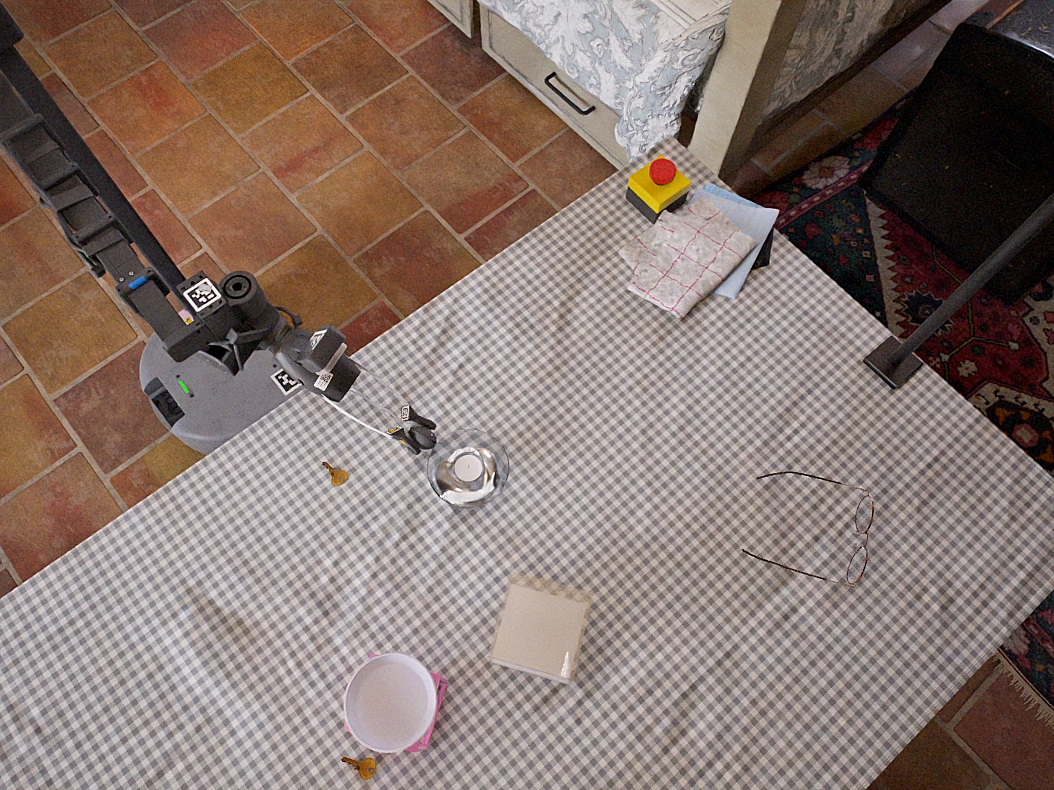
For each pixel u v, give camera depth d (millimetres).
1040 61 1547
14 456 1848
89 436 1868
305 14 2388
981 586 1033
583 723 967
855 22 1584
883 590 1030
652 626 1012
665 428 1115
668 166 1192
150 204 2121
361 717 869
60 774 943
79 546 1048
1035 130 1640
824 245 2072
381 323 1986
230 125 2224
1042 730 1631
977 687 1663
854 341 1169
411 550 1047
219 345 914
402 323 1177
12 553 1761
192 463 1843
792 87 1619
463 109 2251
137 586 1028
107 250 893
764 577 1036
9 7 2393
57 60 2313
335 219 2105
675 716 971
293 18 2381
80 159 1299
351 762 948
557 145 2203
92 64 2308
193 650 998
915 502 1076
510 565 1041
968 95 1709
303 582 1031
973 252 1956
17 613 1014
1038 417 1889
